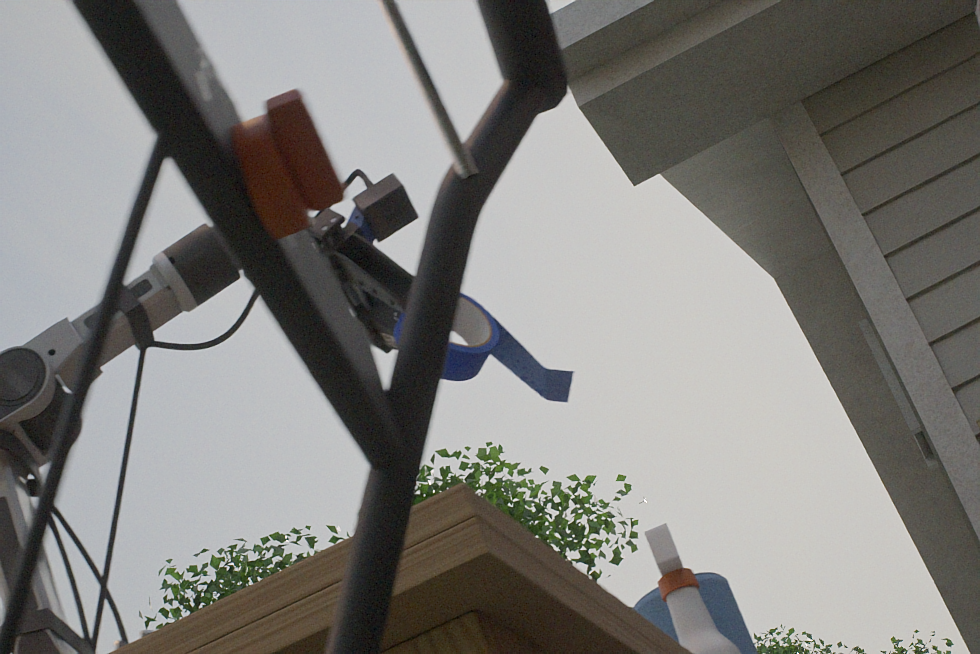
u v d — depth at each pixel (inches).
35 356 53.24
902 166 140.03
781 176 225.45
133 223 16.17
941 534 400.13
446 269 25.42
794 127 145.33
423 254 25.64
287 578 29.86
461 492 29.15
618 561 754.00
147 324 55.42
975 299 132.61
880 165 141.05
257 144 18.10
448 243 25.56
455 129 26.21
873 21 139.71
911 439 379.12
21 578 14.38
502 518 30.41
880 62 145.03
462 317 52.75
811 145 143.95
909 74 143.07
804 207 264.83
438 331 25.12
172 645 30.27
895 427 376.11
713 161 193.14
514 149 27.10
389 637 30.36
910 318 133.99
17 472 53.03
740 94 142.83
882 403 371.08
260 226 18.69
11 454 52.77
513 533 30.62
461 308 52.62
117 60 15.76
